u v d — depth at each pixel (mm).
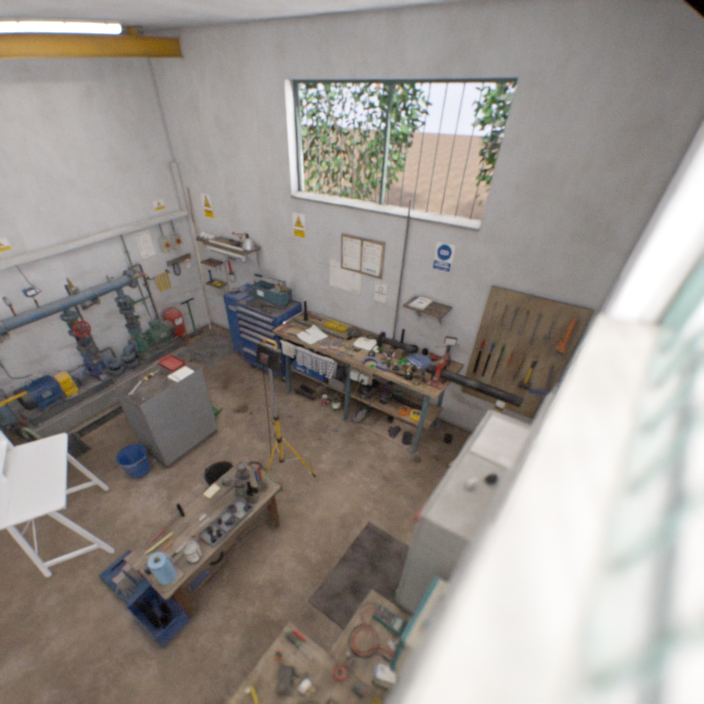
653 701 343
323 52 3069
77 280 4424
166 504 3679
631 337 761
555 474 520
